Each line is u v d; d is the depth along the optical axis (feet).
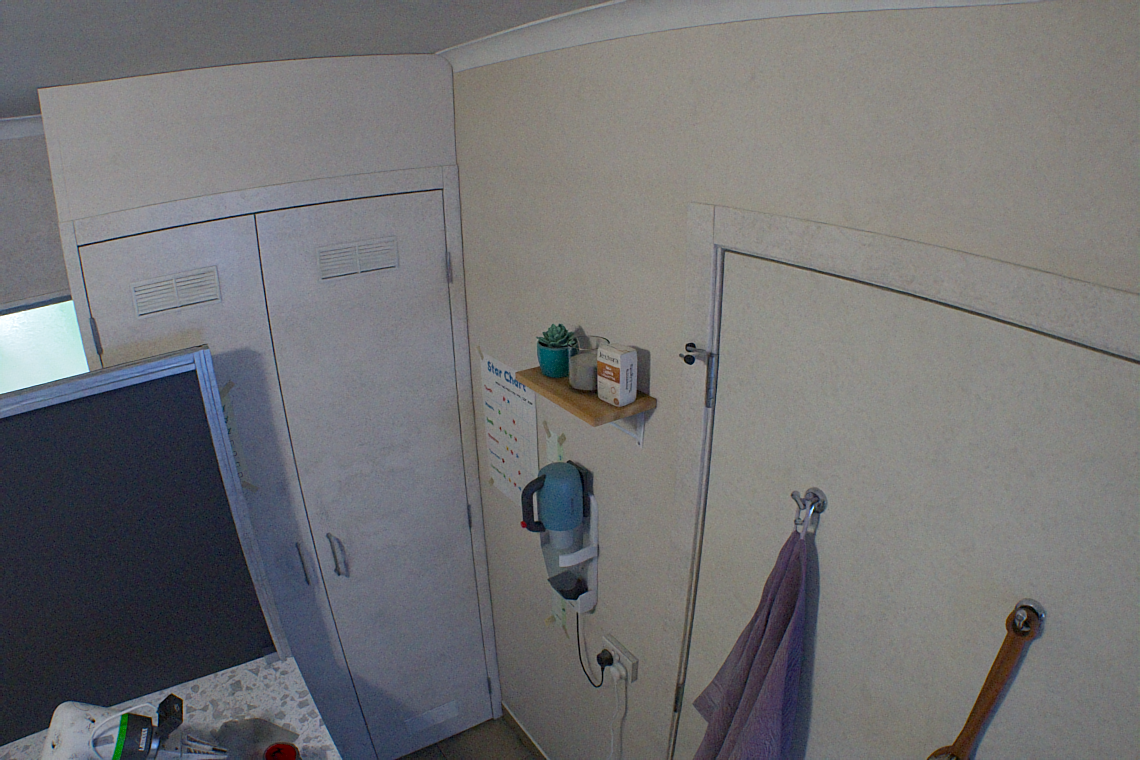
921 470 2.491
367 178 5.105
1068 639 1.972
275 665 5.280
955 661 2.441
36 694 4.146
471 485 6.622
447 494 6.506
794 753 3.459
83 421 3.969
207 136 4.315
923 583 2.556
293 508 5.609
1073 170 1.688
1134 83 1.476
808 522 2.972
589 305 4.312
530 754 7.414
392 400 5.864
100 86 3.737
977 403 2.213
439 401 6.141
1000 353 2.090
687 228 3.322
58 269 5.490
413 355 5.848
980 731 2.346
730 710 3.455
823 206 2.628
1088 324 1.733
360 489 5.942
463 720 7.661
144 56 3.228
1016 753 2.199
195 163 4.330
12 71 2.899
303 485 5.604
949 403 2.323
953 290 2.163
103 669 4.453
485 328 5.750
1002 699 2.242
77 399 3.906
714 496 3.682
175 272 4.473
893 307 2.464
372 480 5.986
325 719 6.471
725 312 3.303
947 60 1.956
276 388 5.217
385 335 5.639
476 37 4.361
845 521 2.898
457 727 7.644
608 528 4.729
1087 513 1.869
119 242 4.153
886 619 2.762
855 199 2.482
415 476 6.236
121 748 3.242
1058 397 1.914
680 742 4.535
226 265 4.689
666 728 4.565
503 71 4.555
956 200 2.096
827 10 2.294
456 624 7.097
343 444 5.715
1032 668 2.112
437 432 6.229
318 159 4.865
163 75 3.970
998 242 1.992
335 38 3.817
